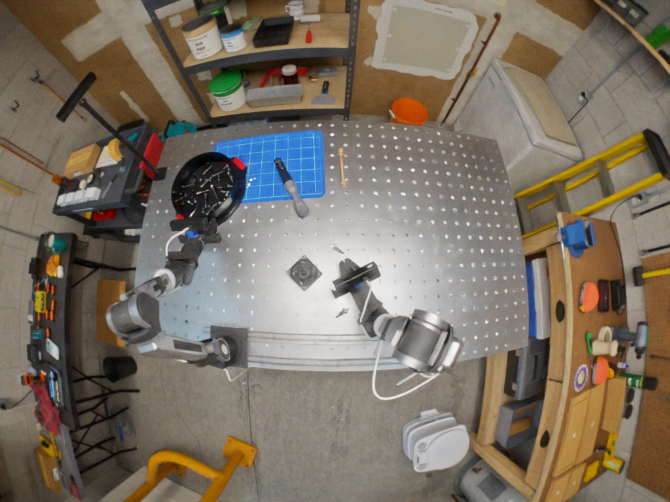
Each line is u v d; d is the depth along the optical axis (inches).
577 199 40.54
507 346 27.99
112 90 46.66
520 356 42.00
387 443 51.29
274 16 37.27
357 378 55.99
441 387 54.83
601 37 18.31
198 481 46.13
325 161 34.25
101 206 32.03
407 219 32.25
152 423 50.57
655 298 17.25
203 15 27.76
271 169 33.90
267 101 48.03
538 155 38.86
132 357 55.56
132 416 50.46
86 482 27.90
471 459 47.69
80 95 13.83
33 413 22.45
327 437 52.02
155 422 50.77
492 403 44.44
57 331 29.25
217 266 30.81
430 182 33.58
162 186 33.74
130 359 53.69
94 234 51.61
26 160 26.70
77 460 29.18
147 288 15.09
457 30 37.40
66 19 18.37
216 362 21.78
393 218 32.27
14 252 26.47
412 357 13.56
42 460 17.55
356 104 69.24
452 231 31.89
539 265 38.75
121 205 32.87
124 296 13.68
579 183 36.68
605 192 29.42
